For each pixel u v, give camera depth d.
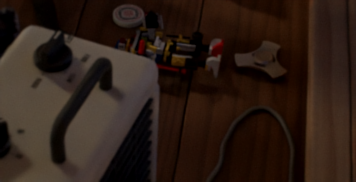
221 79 1.113
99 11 1.200
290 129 1.055
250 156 1.021
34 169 0.684
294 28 1.192
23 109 0.731
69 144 0.705
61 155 0.684
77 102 0.689
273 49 1.144
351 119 0.909
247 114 1.064
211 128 1.050
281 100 1.090
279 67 1.119
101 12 1.199
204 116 1.064
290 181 0.988
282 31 1.186
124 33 1.169
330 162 0.860
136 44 1.109
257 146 1.032
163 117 1.060
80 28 1.172
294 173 1.004
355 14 1.031
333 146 0.876
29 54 0.781
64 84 0.755
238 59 1.126
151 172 0.874
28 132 0.713
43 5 1.176
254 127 1.055
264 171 1.005
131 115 0.747
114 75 0.766
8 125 0.717
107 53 0.786
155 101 0.808
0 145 0.688
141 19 1.179
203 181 0.990
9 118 0.723
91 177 0.692
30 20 1.180
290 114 1.073
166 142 1.031
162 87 1.097
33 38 0.797
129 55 0.786
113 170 0.750
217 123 1.057
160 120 1.056
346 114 0.910
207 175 0.997
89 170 0.691
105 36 1.163
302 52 1.157
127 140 0.763
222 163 1.005
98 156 0.703
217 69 1.088
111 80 0.747
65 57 0.765
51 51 0.754
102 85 0.748
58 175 0.681
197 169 1.003
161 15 1.140
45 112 0.730
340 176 0.847
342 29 1.010
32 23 1.176
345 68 0.961
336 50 0.982
